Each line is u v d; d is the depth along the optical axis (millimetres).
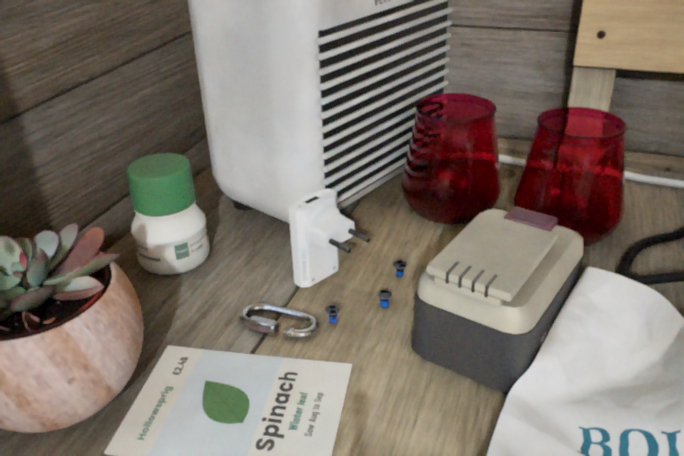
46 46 510
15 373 327
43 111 517
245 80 488
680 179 622
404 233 553
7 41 475
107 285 371
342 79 485
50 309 353
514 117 712
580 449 353
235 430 369
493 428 369
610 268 500
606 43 590
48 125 524
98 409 370
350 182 535
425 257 521
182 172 480
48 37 510
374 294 481
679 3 555
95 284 355
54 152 535
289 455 355
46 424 351
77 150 560
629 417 349
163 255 497
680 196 593
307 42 454
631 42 582
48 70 516
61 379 336
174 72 677
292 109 476
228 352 429
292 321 457
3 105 480
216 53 497
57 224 551
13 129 492
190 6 499
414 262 515
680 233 528
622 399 365
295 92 470
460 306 378
